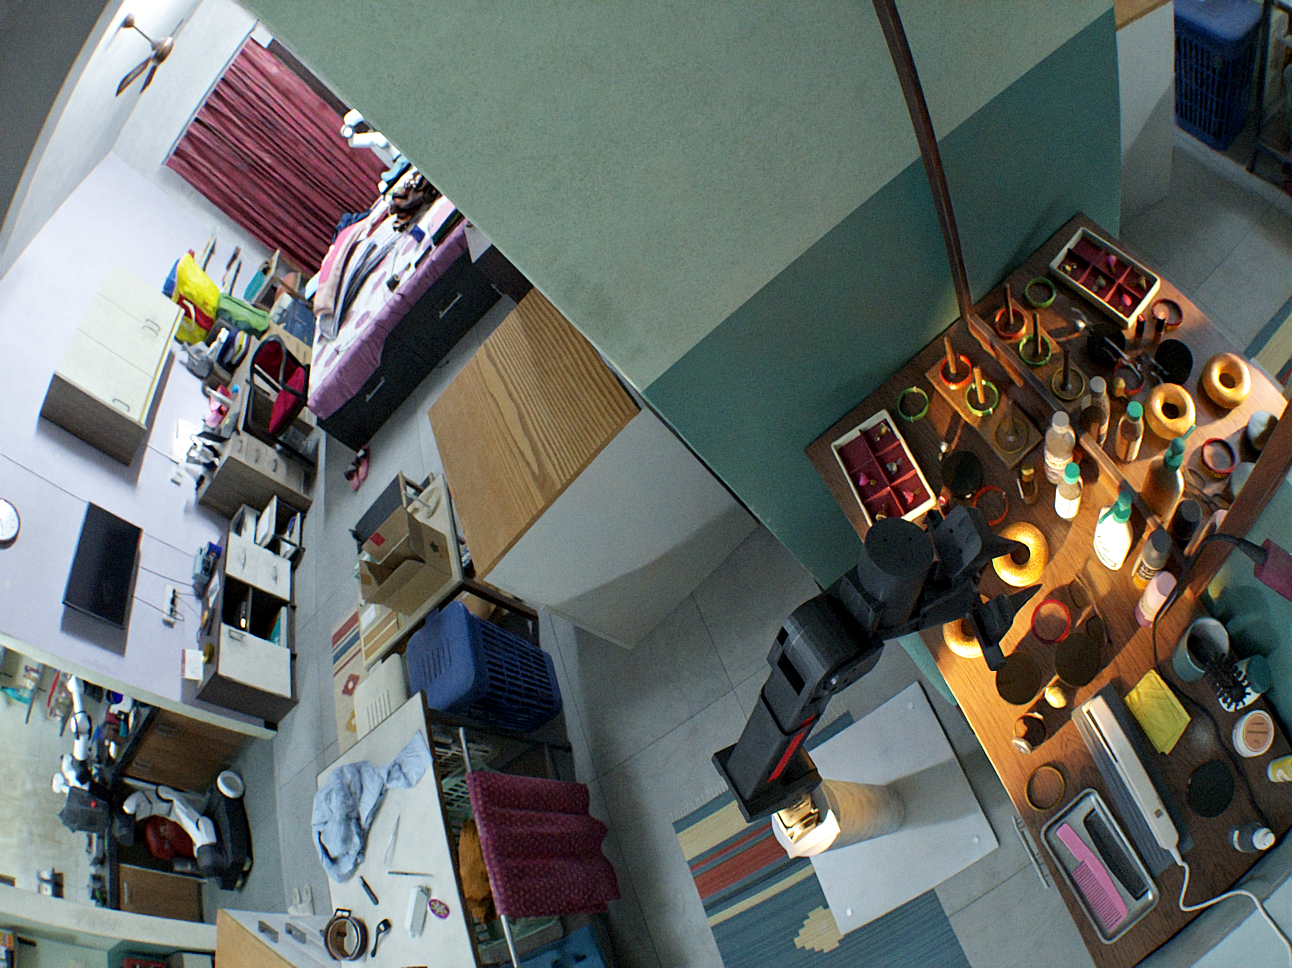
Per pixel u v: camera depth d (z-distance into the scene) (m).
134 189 4.569
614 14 0.615
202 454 3.648
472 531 1.741
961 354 1.149
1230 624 0.691
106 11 1.357
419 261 3.480
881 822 1.261
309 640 3.591
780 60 0.717
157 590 3.176
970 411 1.098
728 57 0.695
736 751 0.654
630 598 2.042
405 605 2.230
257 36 4.480
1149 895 0.631
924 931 1.351
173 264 4.727
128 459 3.338
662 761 2.001
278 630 3.669
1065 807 0.761
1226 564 0.645
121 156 4.500
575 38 0.622
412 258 3.600
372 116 0.597
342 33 0.520
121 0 1.428
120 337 3.361
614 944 1.813
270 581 3.724
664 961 1.703
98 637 2.622
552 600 1.861
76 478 2.925
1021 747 0.829
